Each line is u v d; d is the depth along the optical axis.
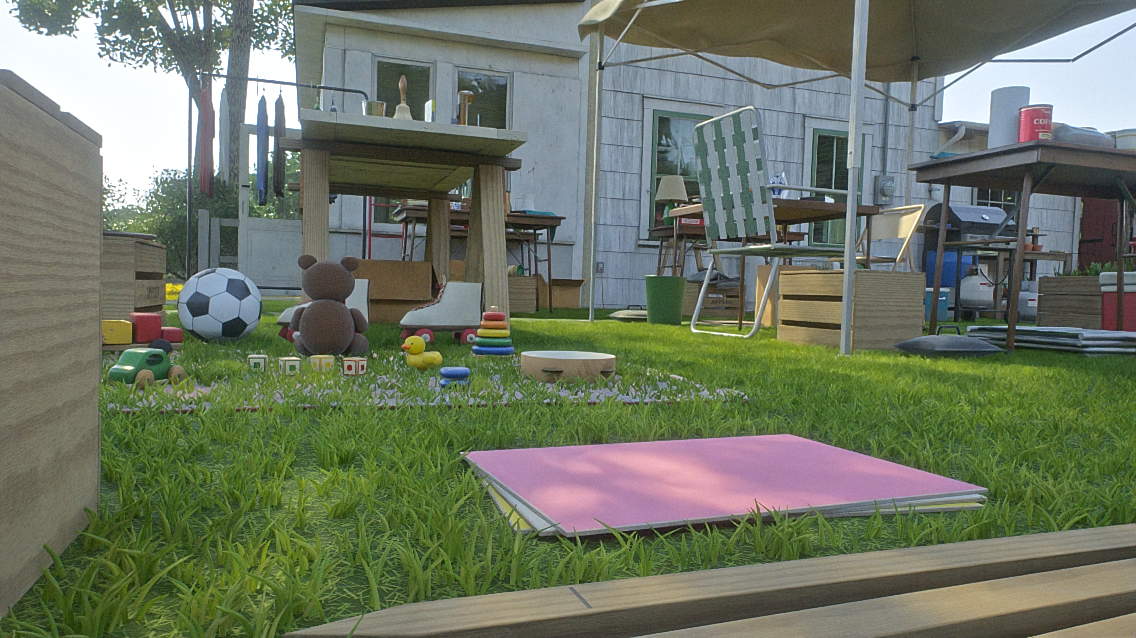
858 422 1.163
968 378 1.733
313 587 0.448
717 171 3.500
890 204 9.346
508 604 0.403
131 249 2.065
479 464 0.750
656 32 4.955
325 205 2.782
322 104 7.463
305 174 2.790
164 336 1.717
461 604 0.401
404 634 0.365
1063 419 1.237
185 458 0.781
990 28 4.792
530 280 5.733
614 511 0.604
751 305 8.503
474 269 3.267
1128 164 2.736
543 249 8.023
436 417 0.990
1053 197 10.287
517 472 0.723
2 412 0.403
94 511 0.584
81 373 0.543
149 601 0.413
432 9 7.534
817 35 5.038
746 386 1.433
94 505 0.584
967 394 1.451
